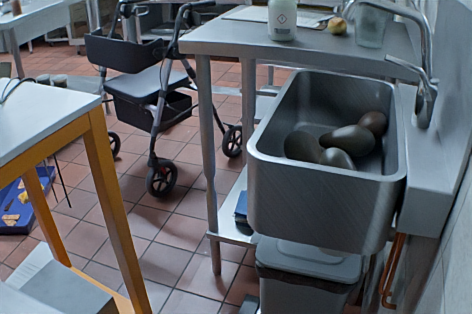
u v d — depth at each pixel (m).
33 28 1.920
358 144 0.709
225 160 2.147
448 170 0.474
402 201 0.486
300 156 0.689
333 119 0.843
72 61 3.892
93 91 2.489
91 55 1.699
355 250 0.548
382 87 0.759
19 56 1.782
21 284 1.424
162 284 1.448
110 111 2.702
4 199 1.899
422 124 0.578
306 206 0.536
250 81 1.468
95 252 1.590
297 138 0.702
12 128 0.625
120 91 1.755
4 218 1.744
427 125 0.578
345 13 0.539
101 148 0.754
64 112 0.662
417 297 0.540
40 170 2.055
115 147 2.176
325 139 0.758
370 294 1.154
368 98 0.785
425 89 0.530
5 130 0.620
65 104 0.692
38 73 3.673
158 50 1.532
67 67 3.729
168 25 3.887
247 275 1.476
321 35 0.975
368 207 0.500
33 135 0.596
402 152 0.525
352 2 0.525
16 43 1.738
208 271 1.499
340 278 0.890
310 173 0.505
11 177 0.575
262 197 0.557
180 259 1.555
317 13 1.204
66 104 0.692
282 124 0.725
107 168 0.785
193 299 1.386
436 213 0.465
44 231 1.130
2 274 1.464
